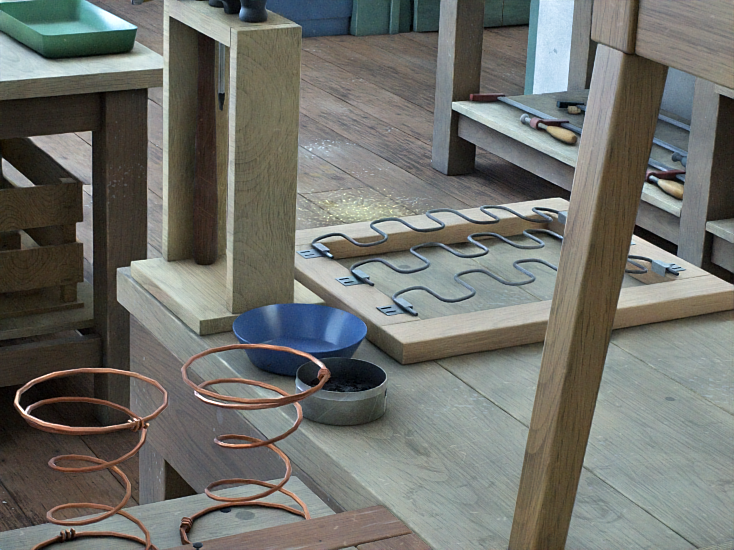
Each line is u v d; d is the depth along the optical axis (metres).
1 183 3.394
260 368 1.628
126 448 2.996
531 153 4.219
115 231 2.939
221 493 1.395
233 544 1.185
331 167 4.561
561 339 1.258
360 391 1.513
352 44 5.869
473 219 1.984
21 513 2.767
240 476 1.637
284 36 1.639
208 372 1.675
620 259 1.243
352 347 1.613
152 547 1.305
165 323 1.756
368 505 1.418
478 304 1.802
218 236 1.851
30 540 1.312
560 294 1.258
